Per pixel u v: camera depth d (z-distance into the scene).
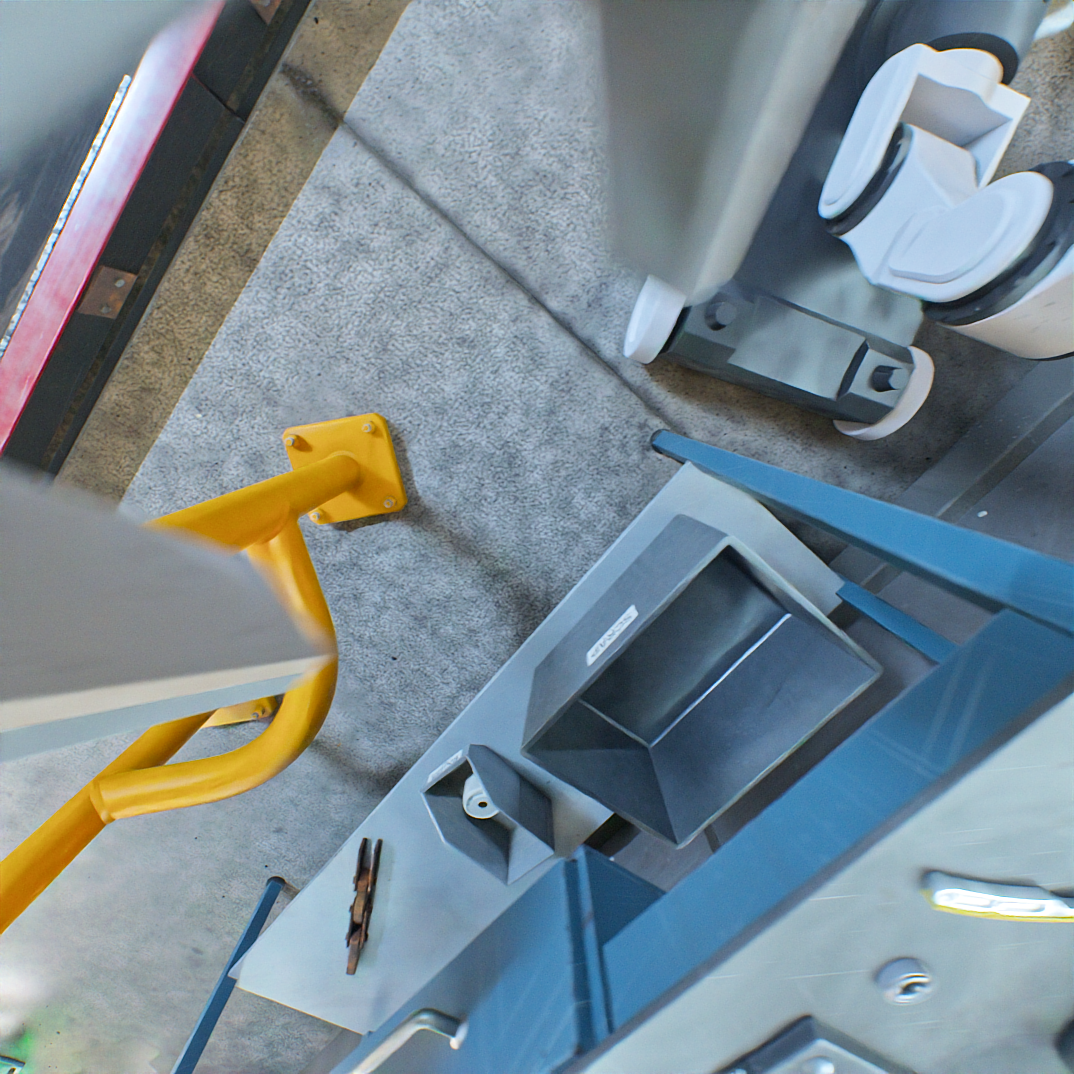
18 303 0.889
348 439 1.000
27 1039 1.604
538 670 0.921
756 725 0.849
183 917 1.463
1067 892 0.263
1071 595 0.257
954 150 0.630
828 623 0.702
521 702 0.979
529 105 0.861
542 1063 0.321
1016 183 0.412
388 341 0.973
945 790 0.234
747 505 0.869
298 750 0.815
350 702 1.248
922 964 0.273
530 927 0.409
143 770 0.863
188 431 1.007
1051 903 0.250
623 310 0.980
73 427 0.972
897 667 0.944
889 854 0.245
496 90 0.851
